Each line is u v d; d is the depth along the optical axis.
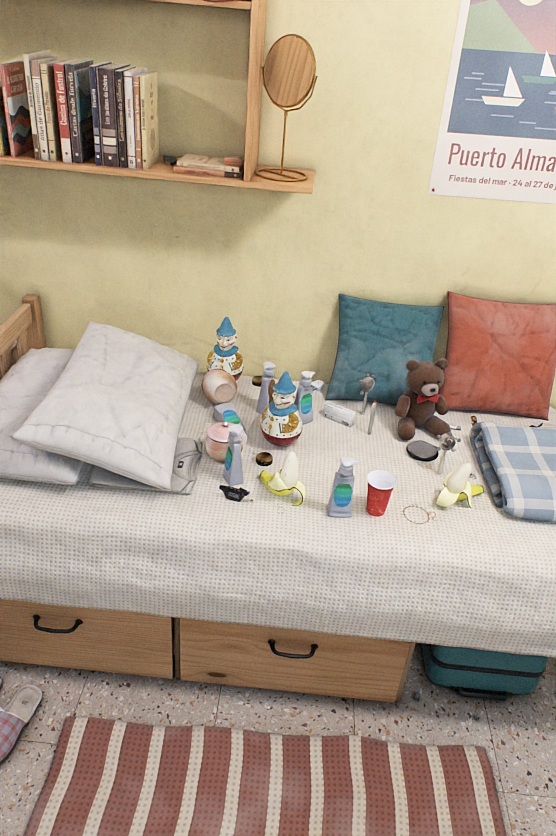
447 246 2.164
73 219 2.197
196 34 1.885
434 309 2.236
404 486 1.889
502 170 2.026
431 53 1.873
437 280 2.228
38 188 2.150
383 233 2.155
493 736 1.909
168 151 2.062
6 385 1.992
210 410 2.151
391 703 1.974
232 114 1.992
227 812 1.670
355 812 1.692
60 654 1.934
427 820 1.691
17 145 1.895
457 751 1.852
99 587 1.714
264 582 1.690
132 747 1.789
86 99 1.869
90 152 1.945
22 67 1.878
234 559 1.678
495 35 1.838
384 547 1.676
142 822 1.634
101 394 1.810
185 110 1.995
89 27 1.893
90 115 1.914
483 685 1.998
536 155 1.997
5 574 1.713
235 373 2.243
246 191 2.112
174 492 1.776
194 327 2.381
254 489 1.825
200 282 2.287
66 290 2.336
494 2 1.797
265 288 2.284
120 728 1.832
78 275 2.303
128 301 2.343
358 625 1.728
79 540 1.678
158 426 1.800
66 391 1.768
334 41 1.872
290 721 1.899
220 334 2.183
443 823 1.688
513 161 2.010
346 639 1.817
